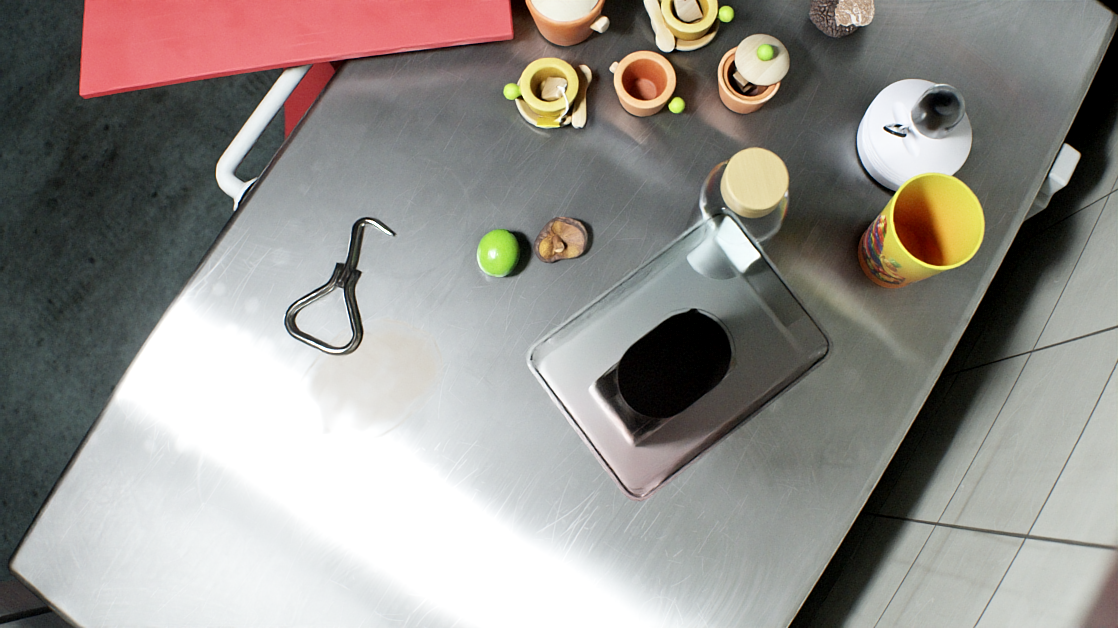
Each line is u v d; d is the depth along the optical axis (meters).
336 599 0.824
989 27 0.894
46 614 0.877
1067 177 0.877
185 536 0.837
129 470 0.848
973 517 0.800
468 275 0.868
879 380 0.840
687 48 0.886
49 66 1.852
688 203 0.873
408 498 0.837
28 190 1.808
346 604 0.823
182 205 1.790
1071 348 0.806
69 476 0.848
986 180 0.868
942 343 0.844
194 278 0.877
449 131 0.891
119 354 1.745
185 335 0.867
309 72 1.812
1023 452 0.779
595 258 0.867
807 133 0.881
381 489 0.839
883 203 0.867
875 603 0.899
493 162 0.884
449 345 0.858
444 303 0.864
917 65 0.889
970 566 0.744
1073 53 0.887
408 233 0.876
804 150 0.878
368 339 0.861
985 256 0.856
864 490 0.826
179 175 1.800
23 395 1.738
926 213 0.815
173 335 0.867
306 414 0.852
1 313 1.767
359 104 0.899
